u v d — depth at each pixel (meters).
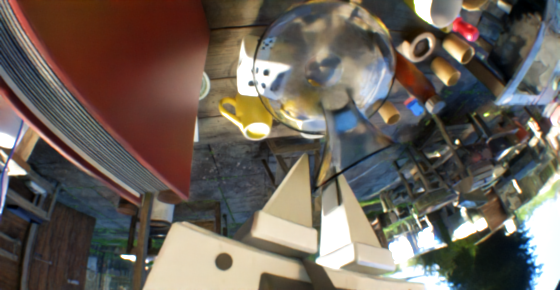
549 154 2.220
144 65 0.116
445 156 1.857
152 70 0.126
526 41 0.355
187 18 0.219
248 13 0.337
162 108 0.134
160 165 0.118
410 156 2.363
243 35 0.369
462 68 1.453
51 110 0.073
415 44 0.384
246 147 1.971
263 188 2.750
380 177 3.130
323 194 0.135
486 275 8.560
